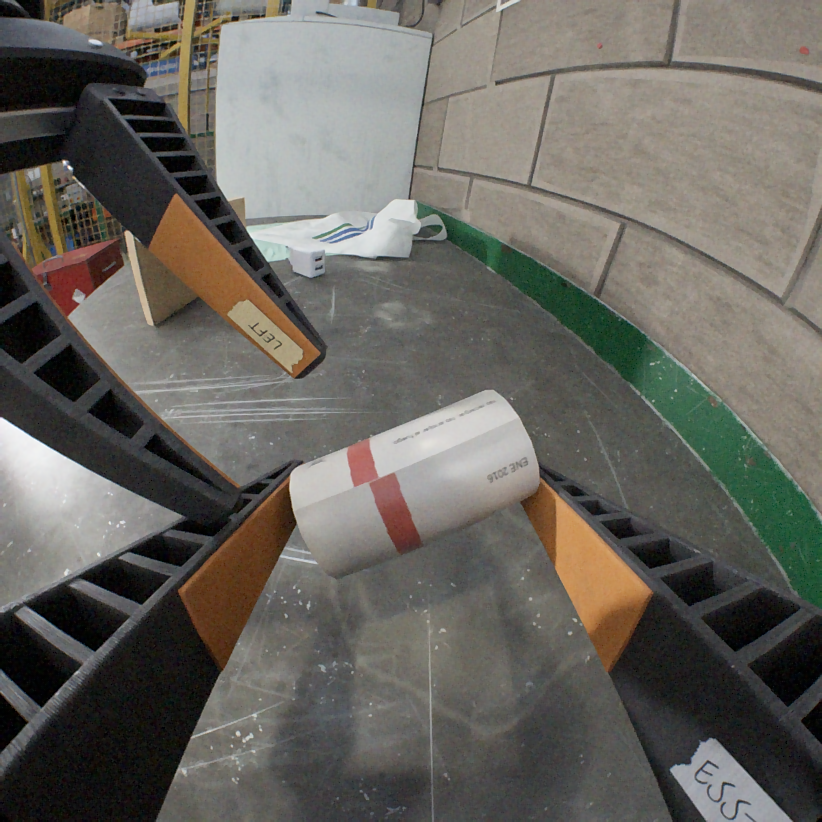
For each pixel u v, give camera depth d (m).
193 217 0.064
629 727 0.085
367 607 0.131
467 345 0.321
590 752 0.079
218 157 0.629
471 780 0.074
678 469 0.224
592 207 0.328
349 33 0.493
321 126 0.669
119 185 0.056
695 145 0.174
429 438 0.077
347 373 0.260
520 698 0.103
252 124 0.602
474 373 0.285
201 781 0.055
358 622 0.125
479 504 0.075
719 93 0.124
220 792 0.054
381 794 0.068
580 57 0.240
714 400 0.218
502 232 0.509
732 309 0.195
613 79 0.219
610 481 0.207
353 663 0.111
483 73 0.432
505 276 0.509
